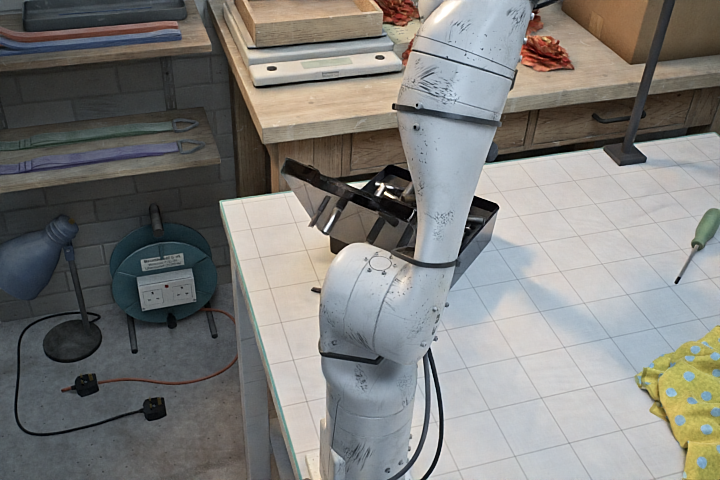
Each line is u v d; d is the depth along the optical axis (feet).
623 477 3.141
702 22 5.474
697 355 3.525
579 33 5.893
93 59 5.297
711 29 5.536
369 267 2.330
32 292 6.531
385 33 5.334
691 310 3.924
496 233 4.346
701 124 5.930
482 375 3.530
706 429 3.234
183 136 6.267
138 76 6.373
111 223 7.129
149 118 6.461
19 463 6.227
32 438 6.416
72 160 5.870
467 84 2.136
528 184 4.735
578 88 5.201
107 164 5.914
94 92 6.341
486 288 3.988
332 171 5.146
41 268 6.453
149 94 6.495
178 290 6.974
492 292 3.966
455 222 2.259
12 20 5.649
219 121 6.842
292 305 3.831
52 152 6.009
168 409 6.704
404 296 2.254
